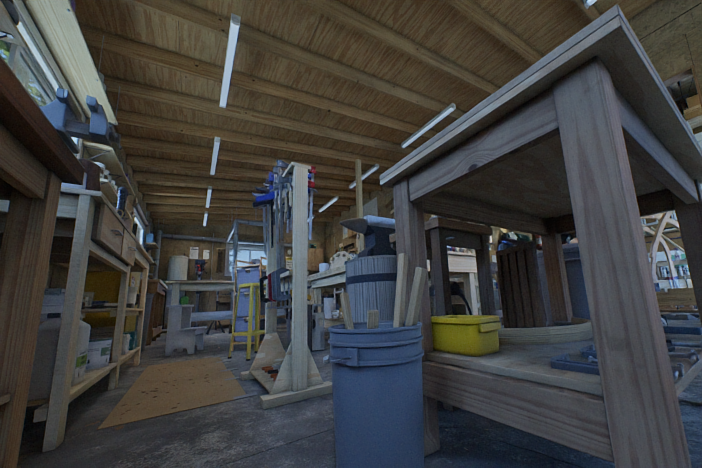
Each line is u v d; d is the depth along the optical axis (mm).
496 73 3781
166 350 3386
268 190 1997
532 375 690
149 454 1036
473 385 788
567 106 617
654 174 933
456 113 4432
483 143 808
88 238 1305
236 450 1033
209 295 8013
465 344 921
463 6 2602
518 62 3634
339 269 3407
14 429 853
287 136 4558
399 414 698
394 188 1148
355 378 715
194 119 3838
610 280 536
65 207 1256
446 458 913
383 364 698
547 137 679
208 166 5056
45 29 1899
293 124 4124
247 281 3592
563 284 1724
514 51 3437
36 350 1188
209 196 5904
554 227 1782
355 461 695
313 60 3025
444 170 931
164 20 2494
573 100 608
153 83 3150
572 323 1444
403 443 693
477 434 1059
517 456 903
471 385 794
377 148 5038
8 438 828
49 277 2282
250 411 1418
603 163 556
